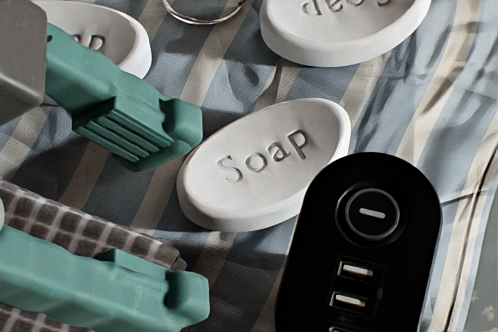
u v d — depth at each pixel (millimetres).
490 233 573
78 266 346
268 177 561
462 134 595
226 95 611
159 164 414
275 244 574
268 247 573
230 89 612
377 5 599
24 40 306
